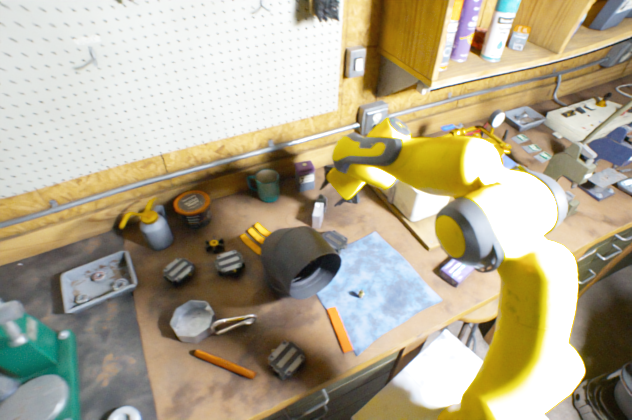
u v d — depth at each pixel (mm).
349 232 1204
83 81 867
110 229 1200
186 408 832
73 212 1120
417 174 672
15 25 758
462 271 1061
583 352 1852
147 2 817
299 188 1324
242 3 912
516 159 1482
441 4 906
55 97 862
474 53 1188
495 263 521
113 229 1206
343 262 1118
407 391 967
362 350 928
